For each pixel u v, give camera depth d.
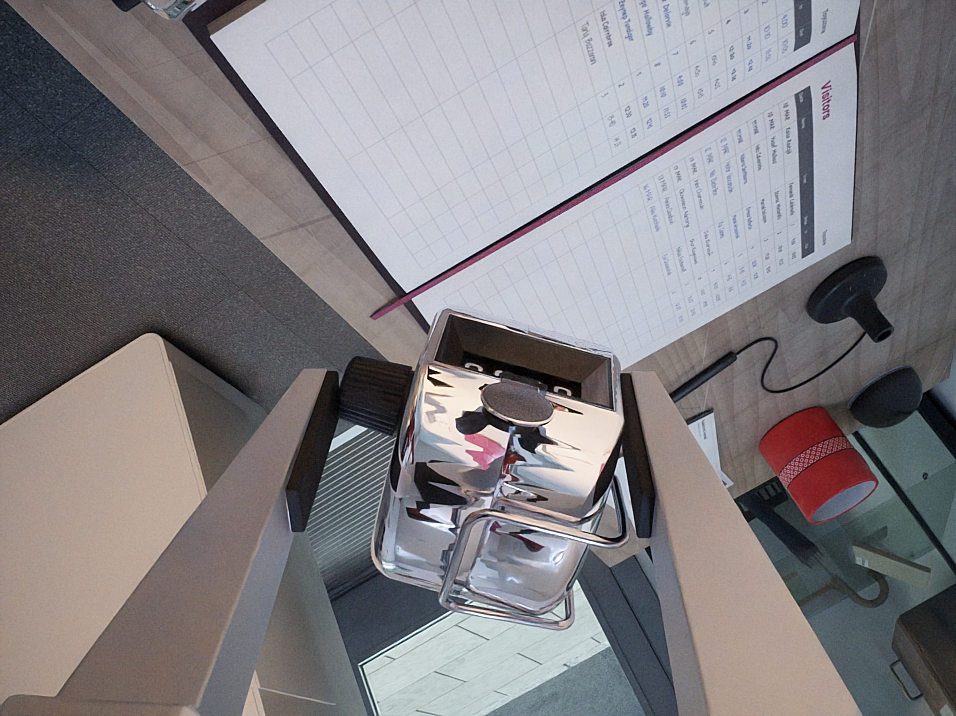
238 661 0.106
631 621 2.748
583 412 0.135
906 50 0.555
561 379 0.149
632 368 0.736
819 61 0.523
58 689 1.511
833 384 0.928
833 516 0.961
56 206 1.497
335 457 2.434
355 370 0.147
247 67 0.378
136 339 1.786
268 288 1.839
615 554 1.079
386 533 0.137
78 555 1.613
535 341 0.151
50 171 1.441
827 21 0.492
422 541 0.136
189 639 0.101
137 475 1.641
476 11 0.400
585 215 0.547
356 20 0.381
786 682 0.094
